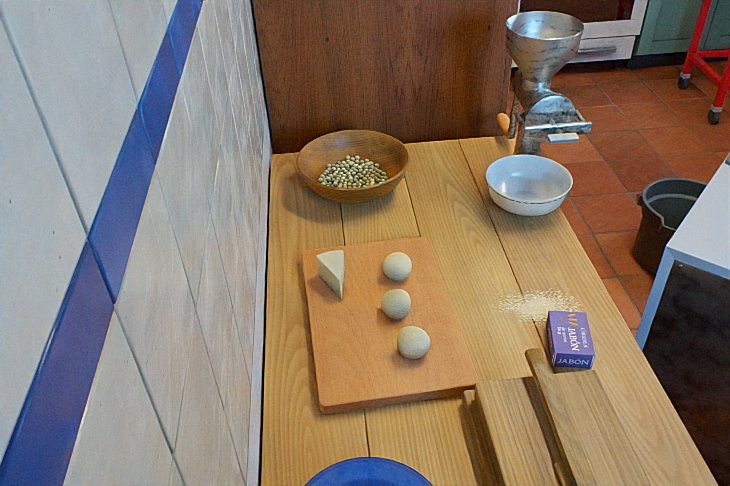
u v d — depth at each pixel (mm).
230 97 948
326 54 1495
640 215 2601
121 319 382
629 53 3521
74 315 312
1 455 235
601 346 1032
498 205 1287
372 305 1092
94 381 333
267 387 993
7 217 255
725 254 1111
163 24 556
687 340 1207
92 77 367
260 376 1004
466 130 1656
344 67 1518
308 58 1496
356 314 1077
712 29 3483
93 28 376
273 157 1518
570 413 866
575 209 2650
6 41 268
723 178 1288
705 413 1268
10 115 266
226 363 716
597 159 2938
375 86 1556
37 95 293
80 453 305
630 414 931
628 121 3198
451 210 1330
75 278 319
